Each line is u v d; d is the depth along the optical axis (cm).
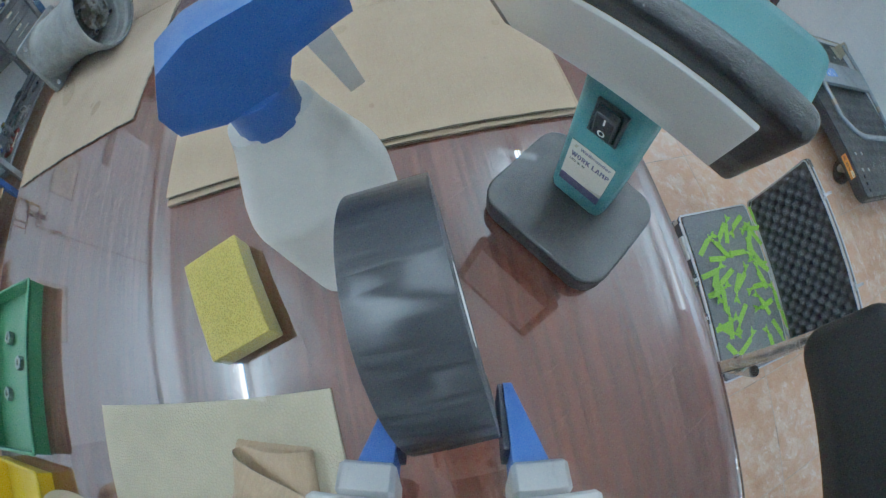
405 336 8.1
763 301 94.5
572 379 28.8
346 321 8.2
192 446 26.5
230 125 16.1
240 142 15.7
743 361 45.6
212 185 35.8
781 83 6.9
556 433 27.2
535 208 31.2
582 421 27.5
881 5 84.6
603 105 20.7
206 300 29.1
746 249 101.5
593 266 29.2
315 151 17.9
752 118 8.3
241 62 12.0
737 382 93.2
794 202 87.8
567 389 28.5
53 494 18.3
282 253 22.9
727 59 7.4
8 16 96.6
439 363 8.1
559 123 37.6
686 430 26.4
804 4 137.5
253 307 28.8
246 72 12.5
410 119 36.8
